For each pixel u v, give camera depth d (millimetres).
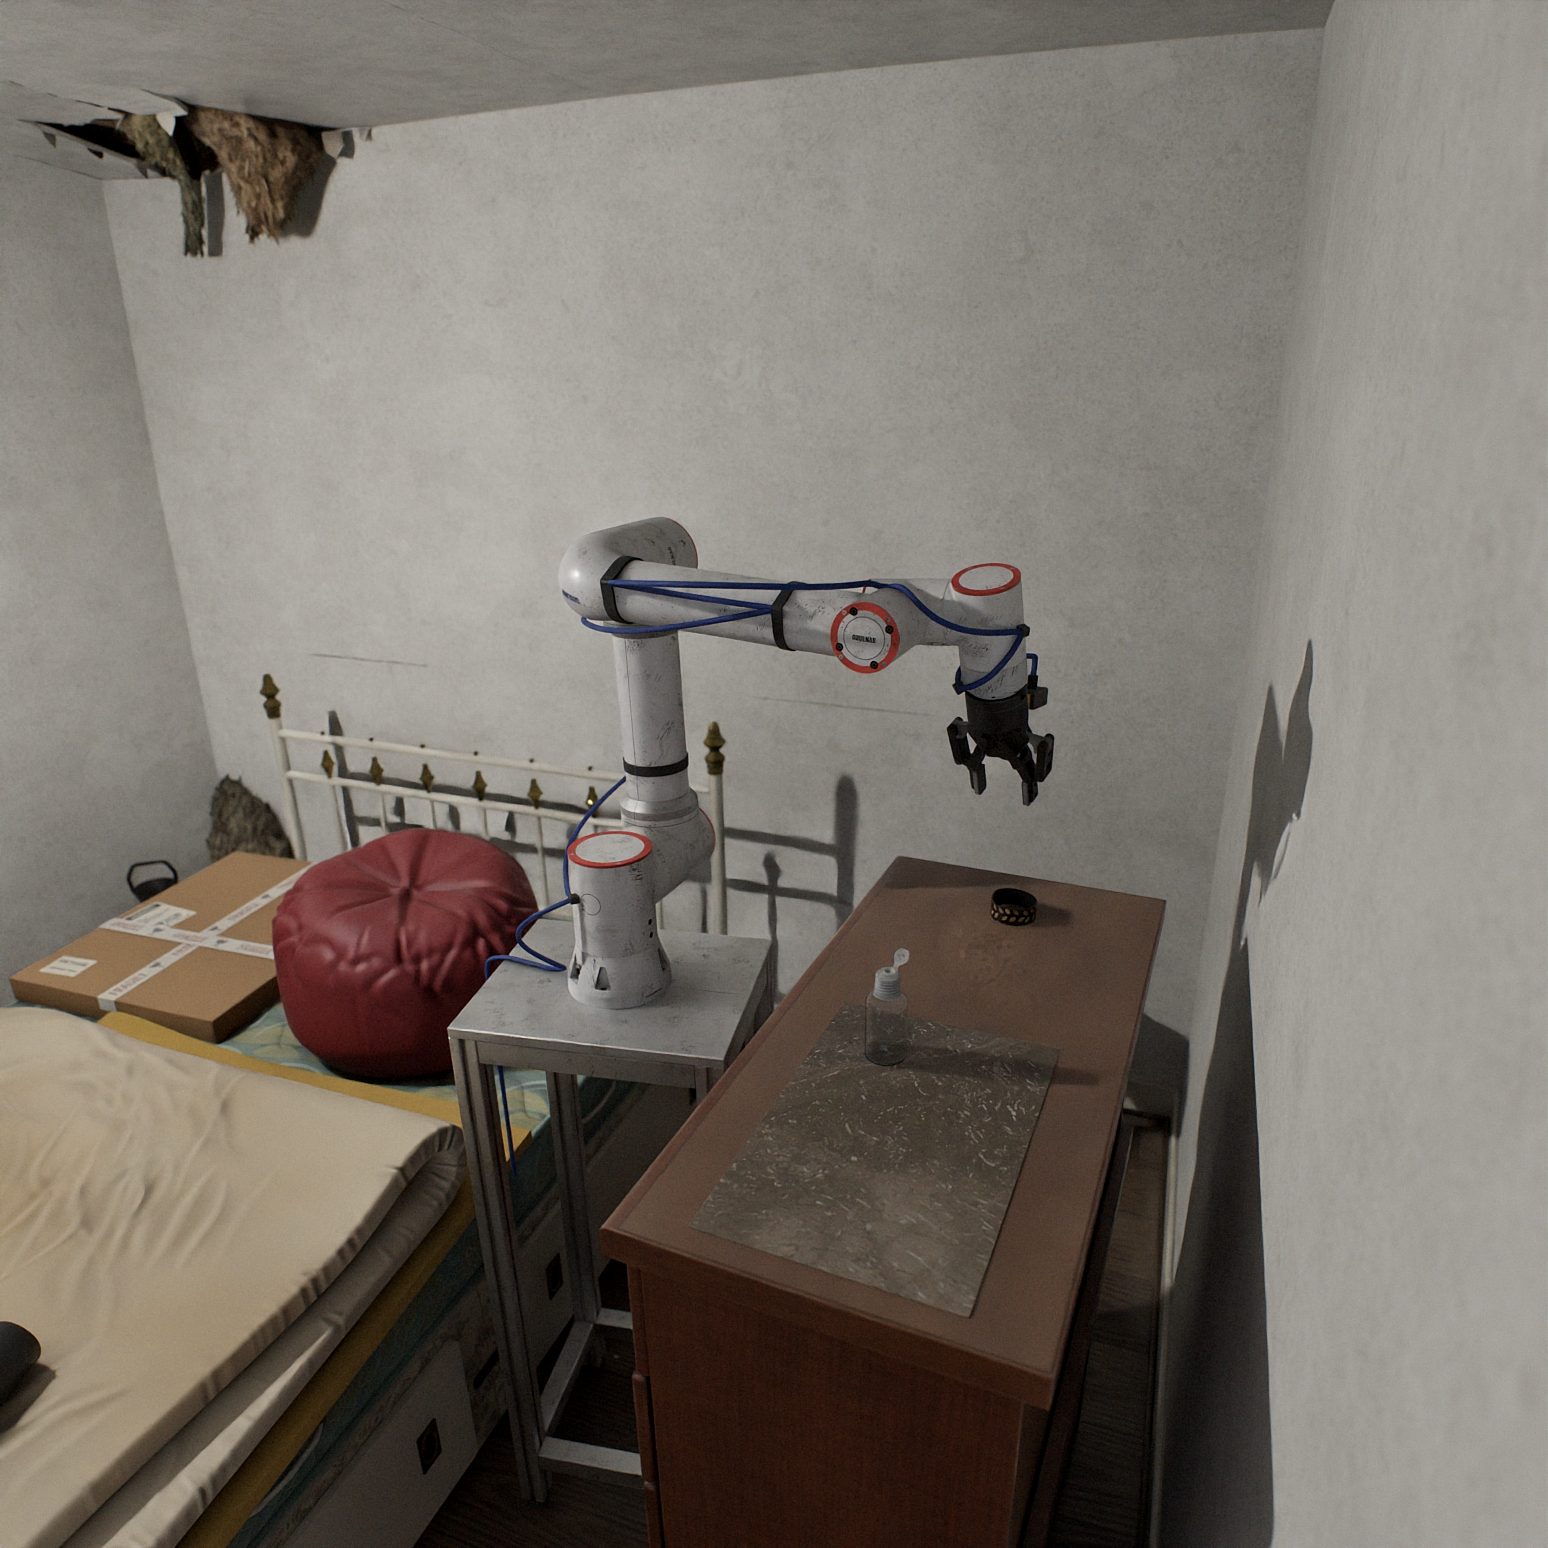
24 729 2887
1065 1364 1276
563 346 2591
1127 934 1458
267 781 3458
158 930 2528
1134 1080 2718
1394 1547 495
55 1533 1114
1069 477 2292
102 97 2161
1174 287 2100
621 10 1775
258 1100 1718
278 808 3482
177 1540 1179
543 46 1964
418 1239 1611
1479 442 596
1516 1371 386
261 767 3446
